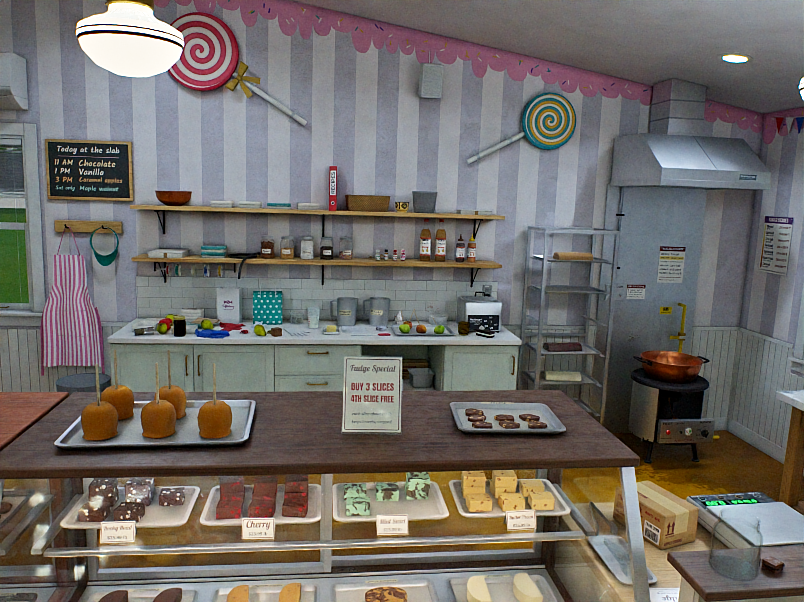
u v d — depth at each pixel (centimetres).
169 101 425.4
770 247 468.7
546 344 456.6
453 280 469.3
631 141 438.5
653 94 457.6
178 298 446.6
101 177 426.1
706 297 496.2
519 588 171.4
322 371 406.6
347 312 439.4
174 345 392.8
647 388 443.9
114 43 175.9
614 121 464.5
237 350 398.0
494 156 458.0
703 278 493.3
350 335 414.6
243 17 422.4
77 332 435.5
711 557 126.8
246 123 433.7
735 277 496.5
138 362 391.5
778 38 321.8
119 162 425.9
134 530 144.1
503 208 465.1
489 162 458.3
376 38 434.9
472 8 369.9
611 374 495.1
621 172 453.0
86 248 434.3
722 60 371.4
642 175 422.8
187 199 420.0
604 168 469.3
